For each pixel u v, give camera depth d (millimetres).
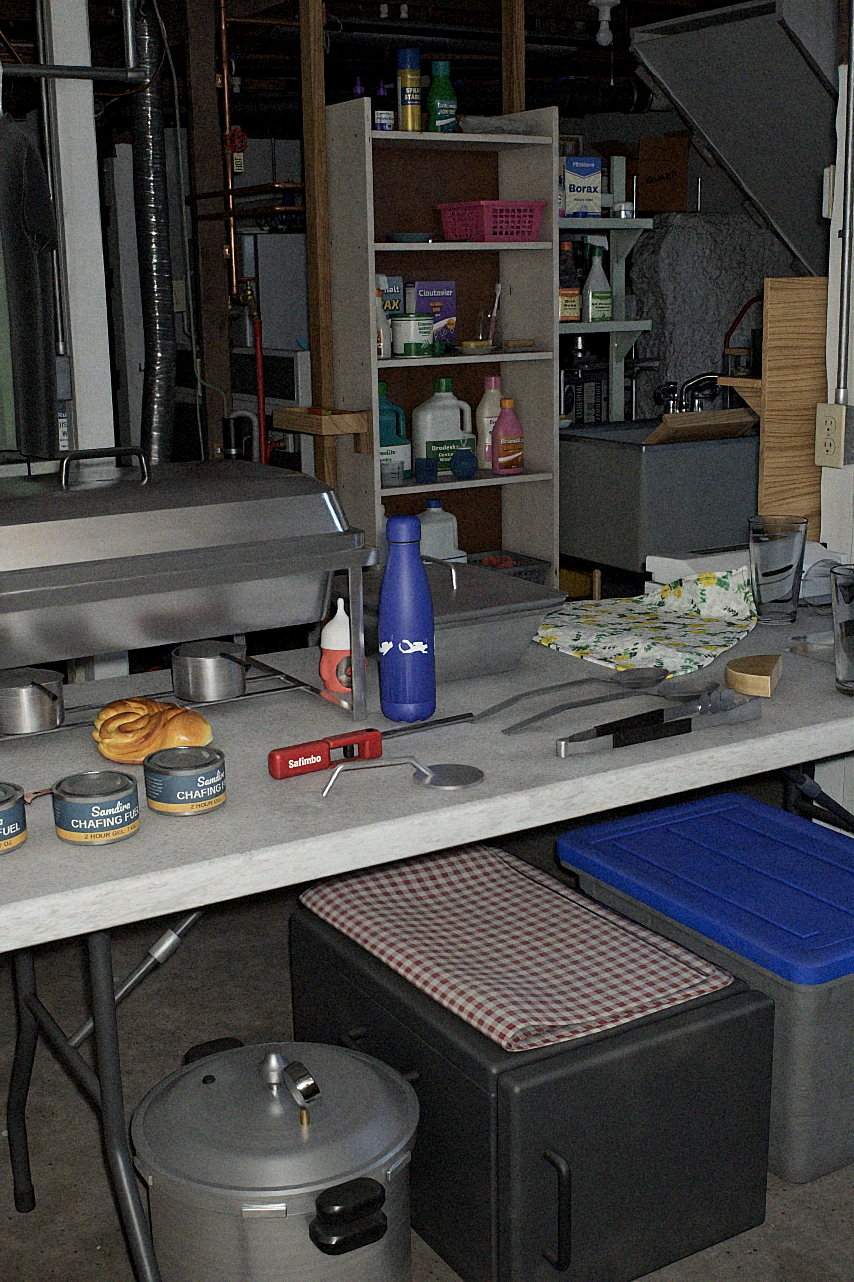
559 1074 1851
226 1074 1924
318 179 3993
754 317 7510
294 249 6647
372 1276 1817
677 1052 1944
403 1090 1935
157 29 5164
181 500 1781
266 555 1818
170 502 1773
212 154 4505
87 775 1565
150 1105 1906
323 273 4053
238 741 1851
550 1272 1905
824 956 2049
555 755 1773
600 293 4494
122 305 5934
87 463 3544
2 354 3045
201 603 1819
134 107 5205
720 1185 2037
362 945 2189
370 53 6473
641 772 1727
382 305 4141
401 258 4228
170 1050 2639
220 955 3011
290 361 4731
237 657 1976
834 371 2747
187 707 1952
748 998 2025
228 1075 1920
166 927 3146
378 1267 1824
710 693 1971
